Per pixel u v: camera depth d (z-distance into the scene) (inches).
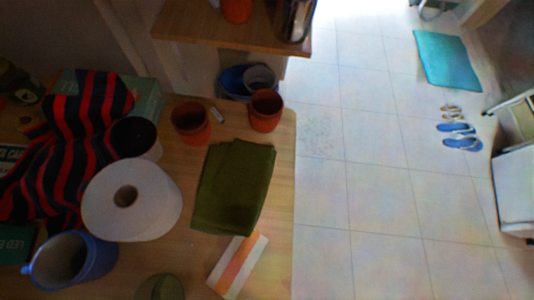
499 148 57.92
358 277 42.89
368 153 54.60
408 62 69.29
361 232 46.51
